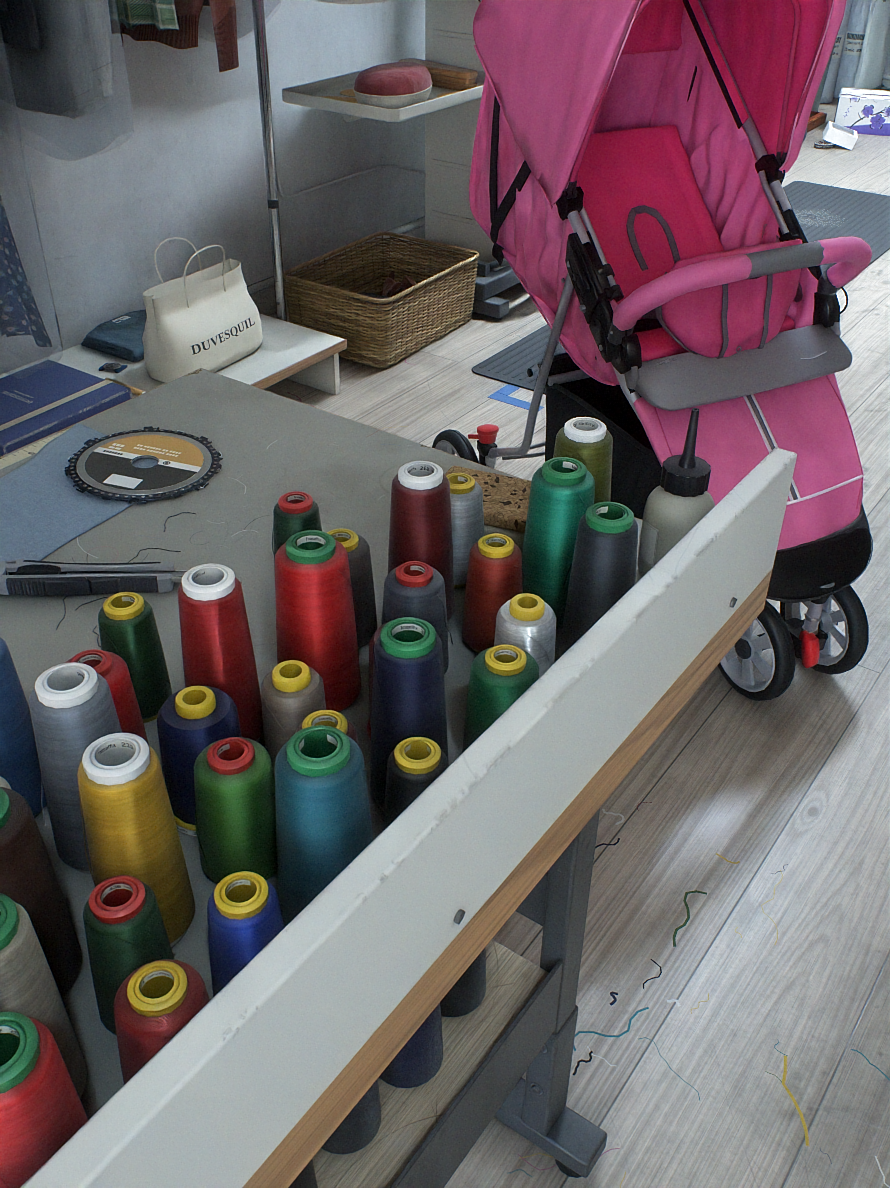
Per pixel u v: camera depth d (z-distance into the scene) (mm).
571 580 670
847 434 1781
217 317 2463
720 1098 1241
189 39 2073
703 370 1689
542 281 1836
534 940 1409
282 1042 427
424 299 2862
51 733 512
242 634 600
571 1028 1090
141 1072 381
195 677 605
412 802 486
